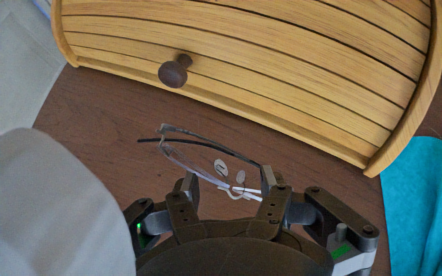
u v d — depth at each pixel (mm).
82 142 318
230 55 221
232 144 296
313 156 285
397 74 168
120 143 311
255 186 286
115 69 310
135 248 145
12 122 952
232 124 300
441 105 276
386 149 213
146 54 259
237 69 231
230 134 298
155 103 314
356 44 170
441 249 240
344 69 187
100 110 322
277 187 164
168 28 221
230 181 290
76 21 247
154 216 161
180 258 74
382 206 268
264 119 278
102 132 316
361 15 156
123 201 299
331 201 146
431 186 260
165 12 210
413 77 162
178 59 237
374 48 165
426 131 274
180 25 217
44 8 743
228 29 203
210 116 304
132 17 227
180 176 296
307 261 78
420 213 258
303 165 284
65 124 327
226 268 67
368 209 269
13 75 833
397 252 255
